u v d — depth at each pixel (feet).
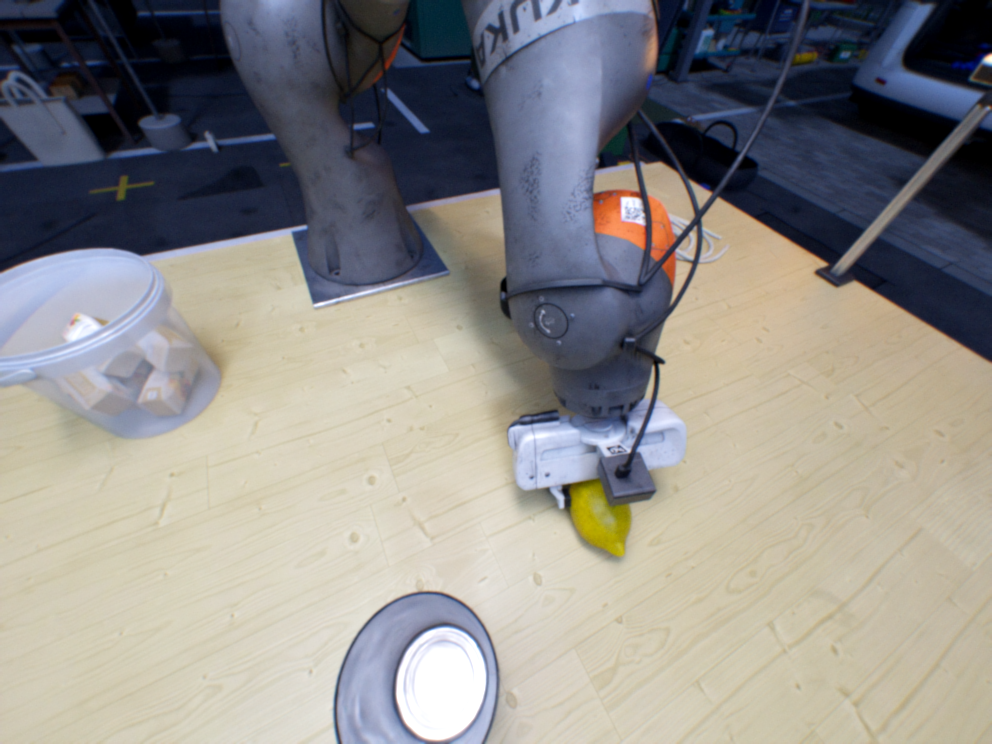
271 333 2.229
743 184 8.987
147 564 1.456
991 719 1.296
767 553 1.598
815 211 8.794
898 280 7.231
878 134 12.310
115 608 1.364
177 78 12.216
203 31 16.015
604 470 1.191
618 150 10.039
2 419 1.800
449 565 1.507
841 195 9.386
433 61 14.963
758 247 3.084
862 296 2.745
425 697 1.249
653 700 1.282
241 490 1.650
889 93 11.282
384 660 1.110
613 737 1.220
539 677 1.304
